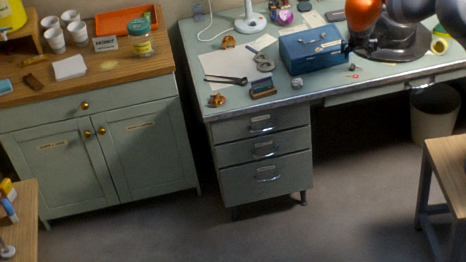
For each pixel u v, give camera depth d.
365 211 3.148
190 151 3.089
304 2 3.100
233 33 3.008
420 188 2.837
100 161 3.024
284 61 2.799
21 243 2.088
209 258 3.060
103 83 2.719
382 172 3.311
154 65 2.739
